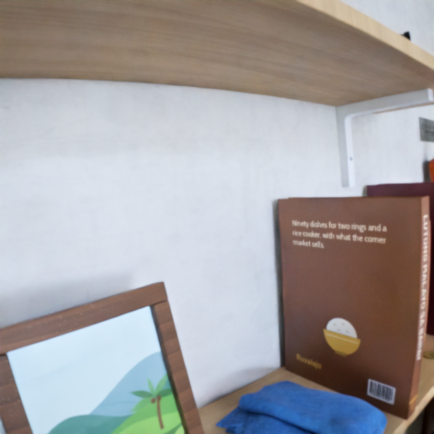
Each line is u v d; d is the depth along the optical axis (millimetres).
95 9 184
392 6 686
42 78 290
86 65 275
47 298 303
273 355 481
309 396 354
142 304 271
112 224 338
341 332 394
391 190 546
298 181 494
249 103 435
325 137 529
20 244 288
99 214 330
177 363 282
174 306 383
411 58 298
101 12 189
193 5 194
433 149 815
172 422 274
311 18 219
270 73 350
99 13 190
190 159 388
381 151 638
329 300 404
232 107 419
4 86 271
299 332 450
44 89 292
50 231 303
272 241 468
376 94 457
